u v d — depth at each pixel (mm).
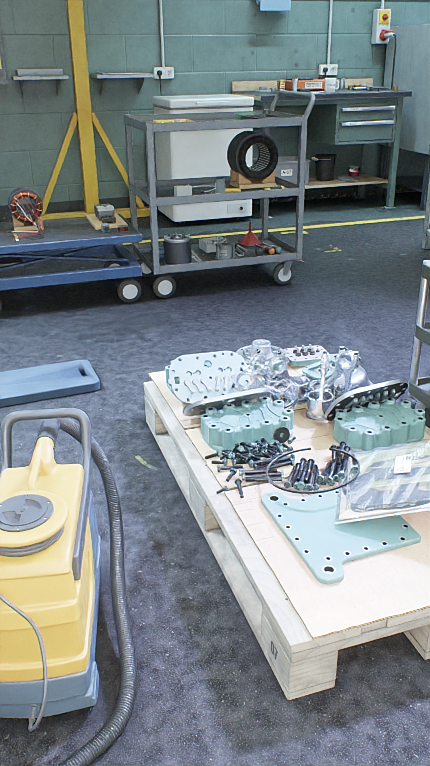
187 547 1750
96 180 5128
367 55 5573
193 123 3206
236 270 3993
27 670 1212
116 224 3452
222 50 5209
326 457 1844
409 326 3145
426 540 1526
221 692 1350
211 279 3838
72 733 1272
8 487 1392
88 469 1491
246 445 1842
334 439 1926
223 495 1702
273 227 4975
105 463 1728
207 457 1837
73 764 1185
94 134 5158
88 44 4908
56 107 5004
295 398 2056
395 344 2953
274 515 1591
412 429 1895
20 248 3178
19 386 2536
